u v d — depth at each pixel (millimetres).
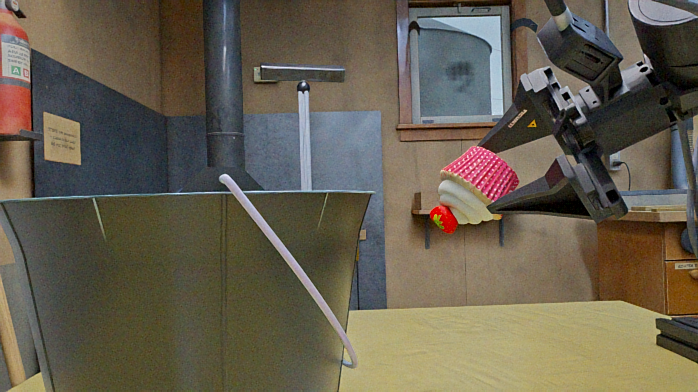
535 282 2613
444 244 2603
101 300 315
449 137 2594
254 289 331
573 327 845
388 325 899
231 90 1973
